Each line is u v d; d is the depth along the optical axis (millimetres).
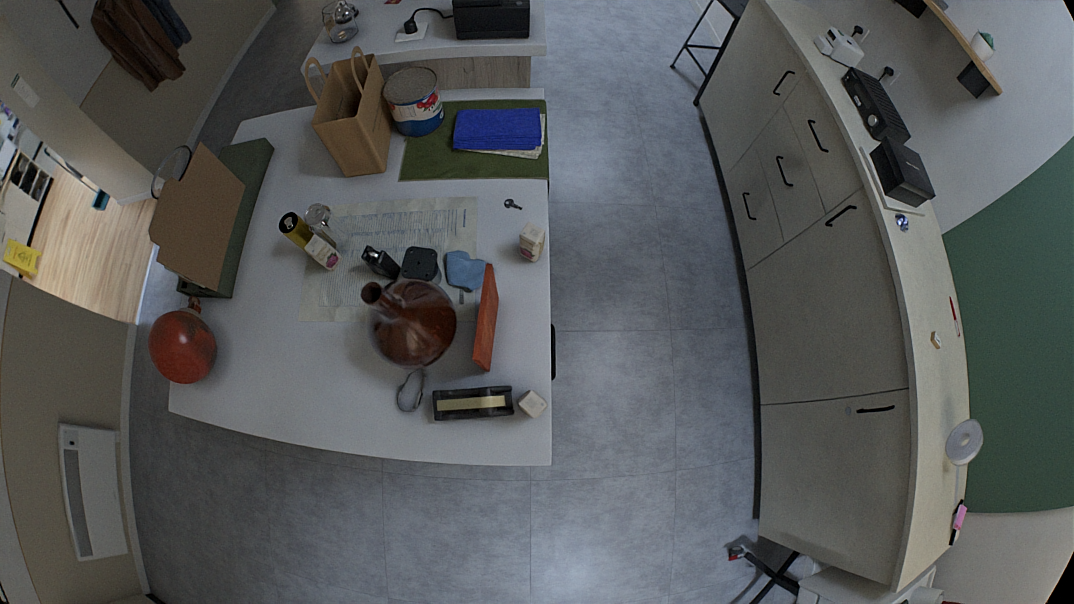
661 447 1370
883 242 710
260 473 1282
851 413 809
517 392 723
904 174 622
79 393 914
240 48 2118
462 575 1196
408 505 1285
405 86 804
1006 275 411
